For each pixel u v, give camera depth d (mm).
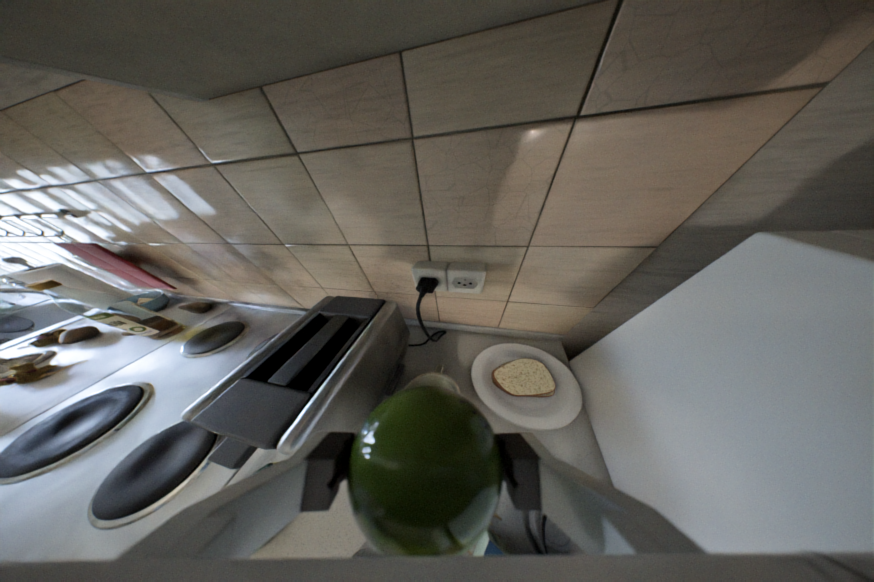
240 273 499
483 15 120
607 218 217
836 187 165
